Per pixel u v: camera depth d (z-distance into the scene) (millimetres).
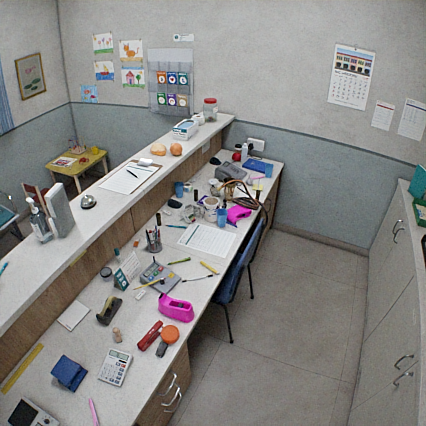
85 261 1313
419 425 640
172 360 1076
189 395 1585
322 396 1542
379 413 1000
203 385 1643
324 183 2343
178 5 1940
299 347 1848
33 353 1024
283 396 1568
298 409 1488
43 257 1036
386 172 2018
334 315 2044
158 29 2140
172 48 2201
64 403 874
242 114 2319
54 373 906
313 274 2385
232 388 1626
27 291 897
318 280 2331
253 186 2079
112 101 2821
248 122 2339
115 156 3283
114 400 917
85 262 1315
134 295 1328
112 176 1523
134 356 1077
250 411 1499
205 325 2007
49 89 2742
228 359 1793
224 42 2004
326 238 2640
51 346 1069
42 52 2447
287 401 1538
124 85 2637
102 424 832
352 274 2369
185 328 1197
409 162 1874
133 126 2900
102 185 1450
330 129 2056
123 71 2542
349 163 2136
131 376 1005
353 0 1408
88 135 3284
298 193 2517
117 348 1100
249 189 2065
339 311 2071
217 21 1916
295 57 1851
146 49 2304
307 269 2432
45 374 959
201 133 2006
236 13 1819
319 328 1962
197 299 1322
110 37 2358
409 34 1358
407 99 1628
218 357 1805
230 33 1939
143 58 2373
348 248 2584
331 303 2136
